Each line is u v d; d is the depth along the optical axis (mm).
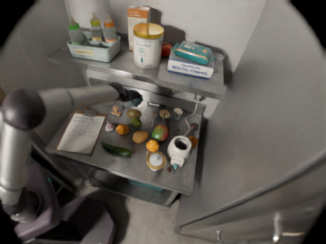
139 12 630
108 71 690
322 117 228
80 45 648
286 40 375
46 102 351
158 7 697
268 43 480
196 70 676
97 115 1043
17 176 375
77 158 852
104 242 1129
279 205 282
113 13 760
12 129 308
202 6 652
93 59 700
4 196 375
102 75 1110
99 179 1434
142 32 583
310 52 275
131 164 867
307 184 230
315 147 231
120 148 865
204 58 626
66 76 969
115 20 787
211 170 784
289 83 340
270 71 440
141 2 694
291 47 349
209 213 655
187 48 641
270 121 390
